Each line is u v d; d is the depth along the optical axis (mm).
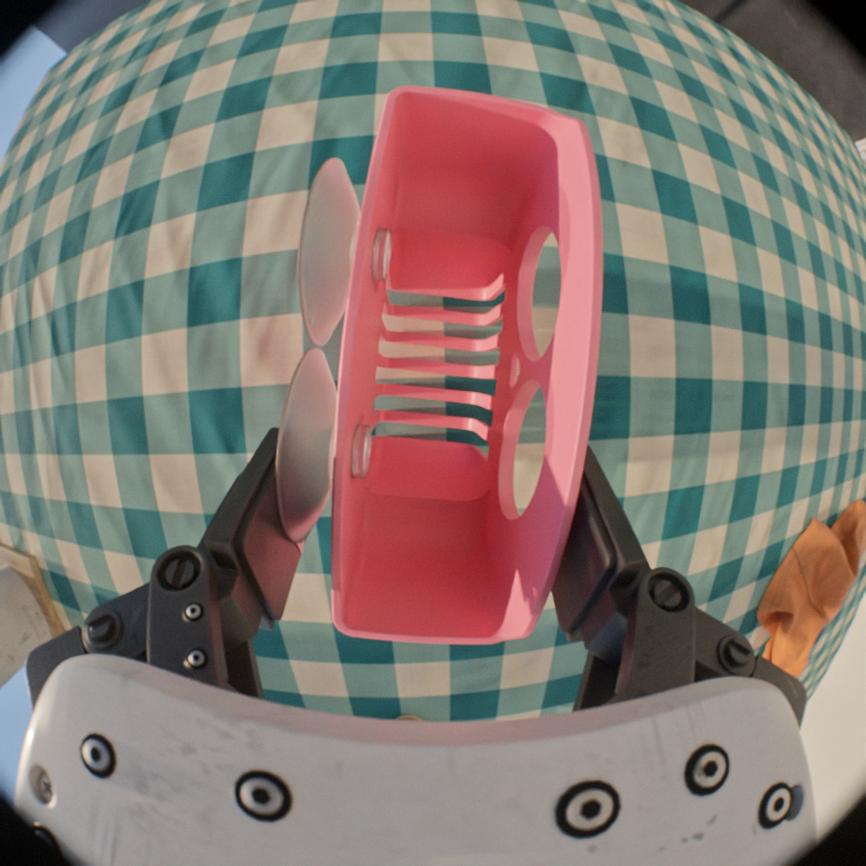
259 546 65
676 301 181
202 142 149
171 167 149
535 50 152
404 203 120
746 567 214
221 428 174
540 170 94
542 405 183
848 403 207
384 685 202
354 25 141
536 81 156
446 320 172
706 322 184
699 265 179
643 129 164
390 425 180
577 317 72
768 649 233
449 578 117
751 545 211
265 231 162
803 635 197
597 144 165
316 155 157
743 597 219
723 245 178
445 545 133
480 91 157
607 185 169
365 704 204
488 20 145
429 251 147
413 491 143
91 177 140
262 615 67
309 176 159
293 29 137
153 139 143
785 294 186
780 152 168
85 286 154
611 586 61
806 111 158
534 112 72
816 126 161
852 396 207
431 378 178
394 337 172
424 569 121
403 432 181
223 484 178
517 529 98
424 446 179
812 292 188
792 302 187
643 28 146
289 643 193
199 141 148
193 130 146
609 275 177
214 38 130
